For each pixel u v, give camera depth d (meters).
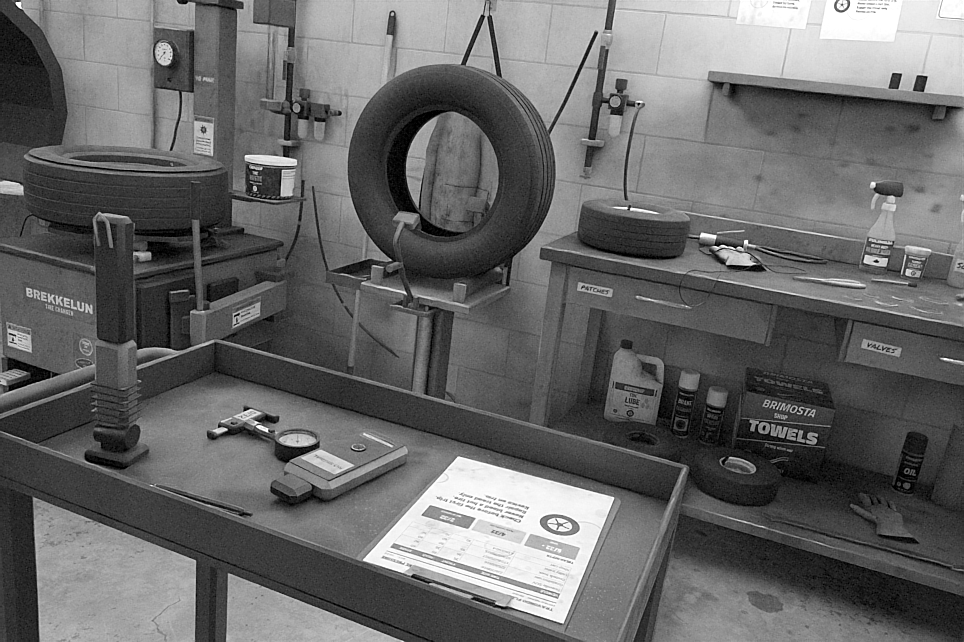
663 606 2.199
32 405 0.974
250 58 3.344
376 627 0.746
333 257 3.403
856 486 2.572
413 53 3.063
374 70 3.141
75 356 2.754
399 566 0.824
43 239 2.881
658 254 2.266
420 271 2.651
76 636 1.829
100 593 1.981
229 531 0.791
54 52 3.742
